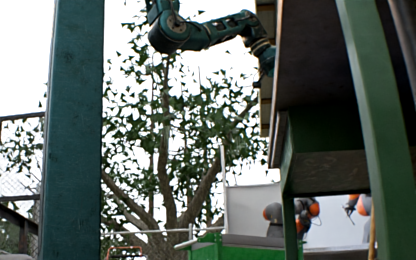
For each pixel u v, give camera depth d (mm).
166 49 1247
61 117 1002
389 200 480
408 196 475
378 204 496
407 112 1207
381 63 519
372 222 2033
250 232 5611
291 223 1660
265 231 5575
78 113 1012
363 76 521
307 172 1434
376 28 532
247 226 5636
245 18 1311
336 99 1241
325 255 4436
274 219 4379
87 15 1080
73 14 1073
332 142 1240
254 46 1330
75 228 948
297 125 1275
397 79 1112
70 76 1031
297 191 1624
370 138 512
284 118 1347
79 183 973
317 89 1195
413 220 467
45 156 1035
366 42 530
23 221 2299
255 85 1392
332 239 5374
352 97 1224
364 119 531
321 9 881
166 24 1203
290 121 1283
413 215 469
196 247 3272
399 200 477
